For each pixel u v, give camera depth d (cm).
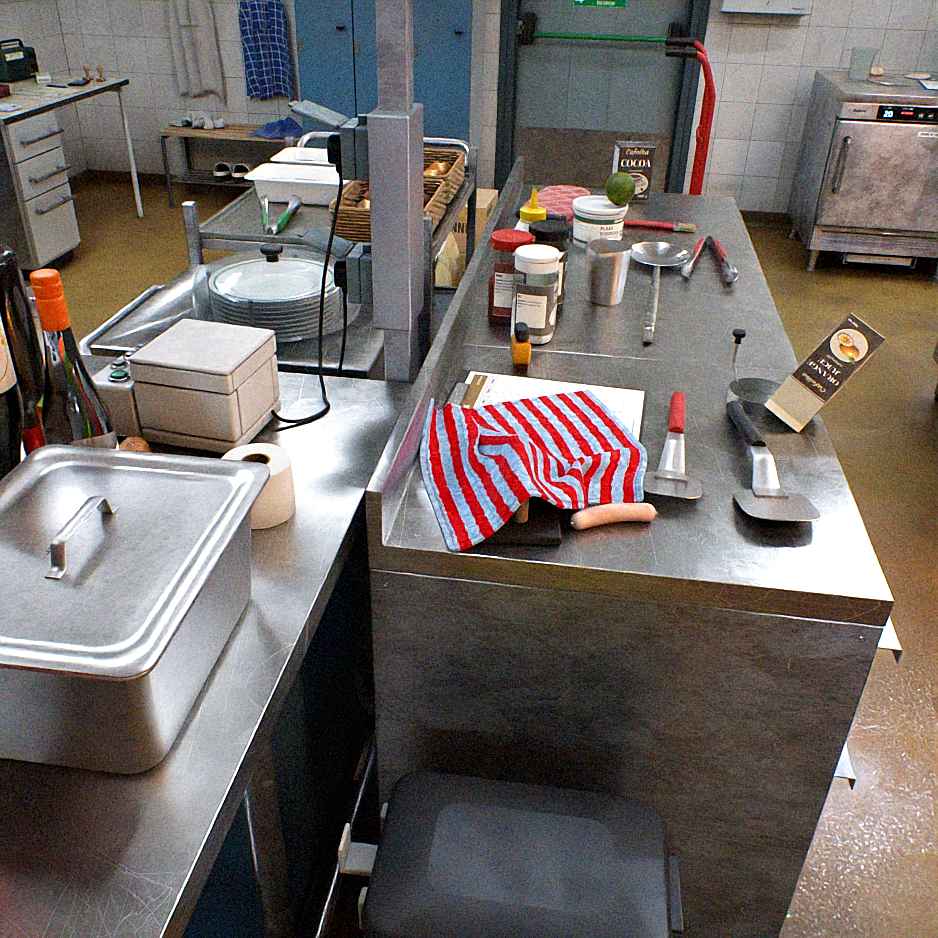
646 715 122.3
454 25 462.3
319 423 137.0
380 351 165.8
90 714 75.7
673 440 132.2
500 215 215.4
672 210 249.2
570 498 118.0
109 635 74.2
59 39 547.9
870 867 176.2
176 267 460.6
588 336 172.9
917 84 451.9
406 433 123.1
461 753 131.5
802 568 112.2
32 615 76.1
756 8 476.8
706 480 129.3
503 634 118.8
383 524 113.5
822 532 118.9
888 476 301.4
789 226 542.8
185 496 92.0
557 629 117.0
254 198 235.4
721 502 124.5
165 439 128.9
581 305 186.6
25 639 74.0
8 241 397.7
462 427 137.3
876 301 441.6
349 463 127.2
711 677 117.3
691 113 519.4
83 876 72.2
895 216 448.6
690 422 144.2
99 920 69.1
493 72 524.8
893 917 167.4
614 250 188.9
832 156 439.0
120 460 97.6
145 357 123.5
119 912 69.7
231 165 551.8
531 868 106.1
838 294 448.7
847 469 304.7
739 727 120.9
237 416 125.2
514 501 113.3
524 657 120.3
